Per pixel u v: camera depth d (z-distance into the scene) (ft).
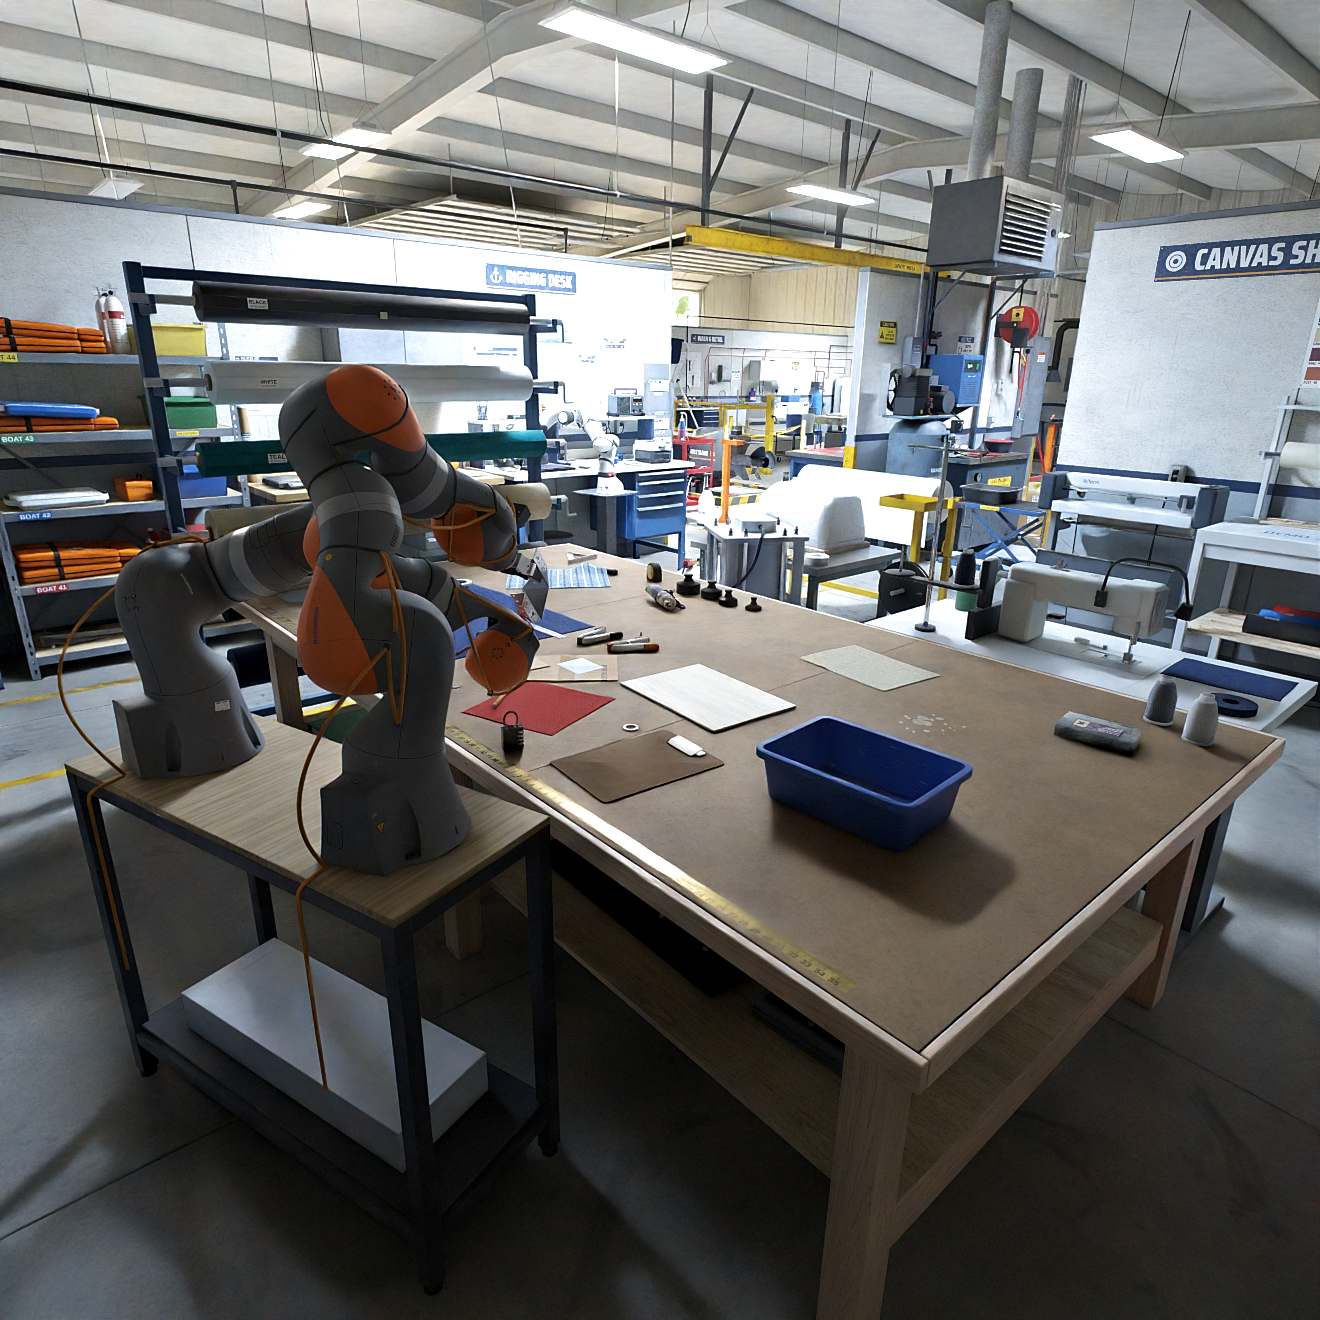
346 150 23.896
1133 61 26.356
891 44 26.761
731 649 8.681
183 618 5.369
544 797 5.632
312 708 13.726
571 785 5.800
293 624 9.253
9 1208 5.576
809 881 4.755
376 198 44.925
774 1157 6.031
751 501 35.705
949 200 23.267
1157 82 28.432
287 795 5.385
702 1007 6.204
